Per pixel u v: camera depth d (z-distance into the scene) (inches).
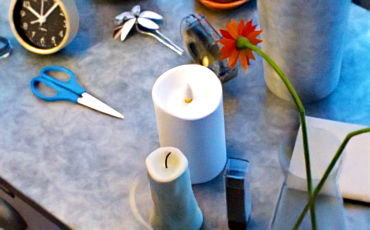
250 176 45.29
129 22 51.51
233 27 37.77
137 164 46.22
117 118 48.09
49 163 46.65
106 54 50.87
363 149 45.13
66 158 46.76
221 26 51.52
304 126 36.43
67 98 48.82
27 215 51.66
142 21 51.48
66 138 47.53
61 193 45.49
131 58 50.56
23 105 49.08
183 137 42.54
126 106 48.53
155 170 40.52
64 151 47.04
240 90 48.63
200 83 43.11
